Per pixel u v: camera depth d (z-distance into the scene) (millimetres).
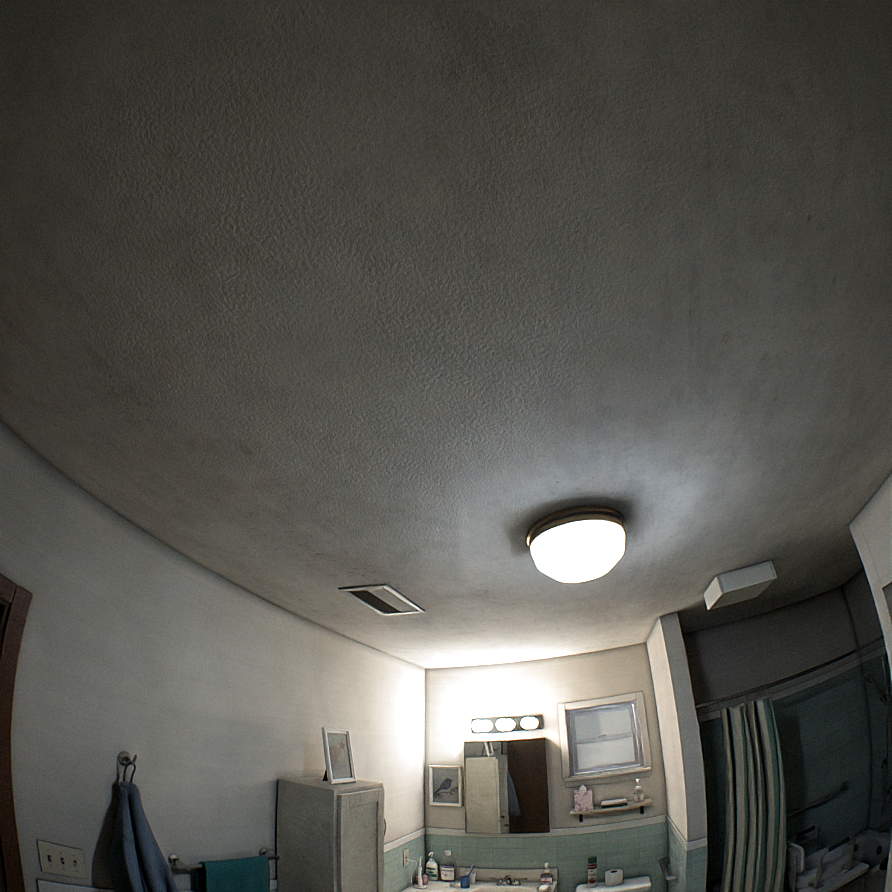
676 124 328
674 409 700
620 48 268
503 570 1285
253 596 1527
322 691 1764
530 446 784
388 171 392
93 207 357
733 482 907
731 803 1306
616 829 1841
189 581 1239
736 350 583
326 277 496
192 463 815
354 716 1939
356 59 288
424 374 637
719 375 629
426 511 975
